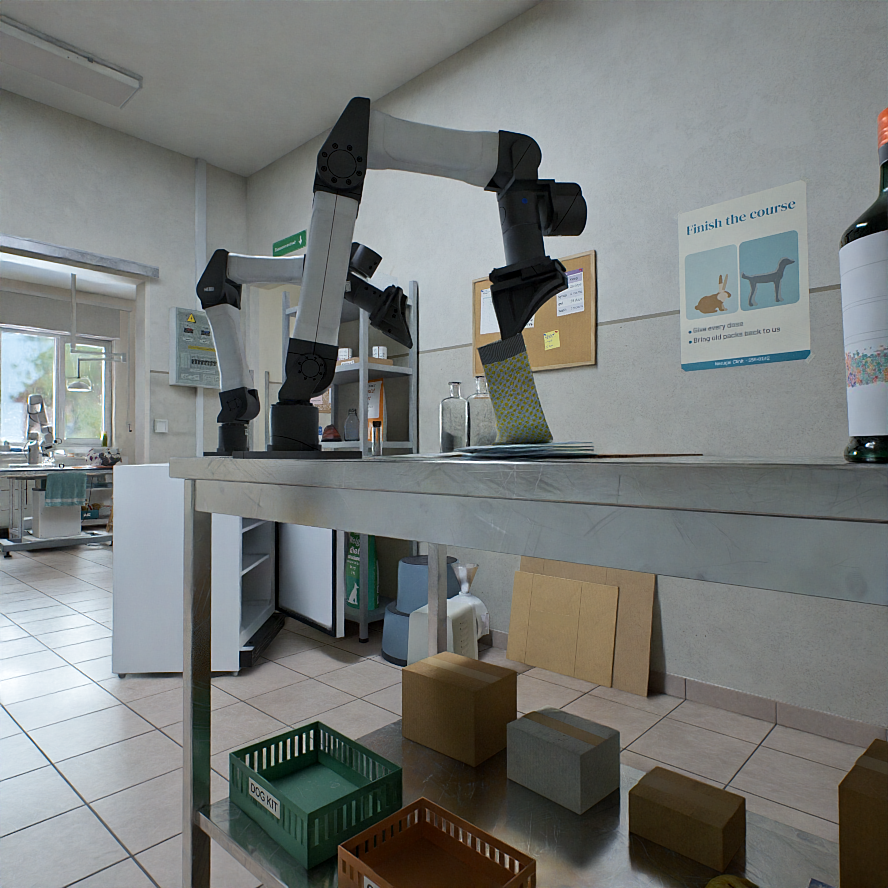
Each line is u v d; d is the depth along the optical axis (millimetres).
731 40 2134
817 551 452
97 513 7191
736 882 907
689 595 2214
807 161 1971
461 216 2980
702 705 2159
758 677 2055
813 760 1774
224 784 1654
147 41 2927
